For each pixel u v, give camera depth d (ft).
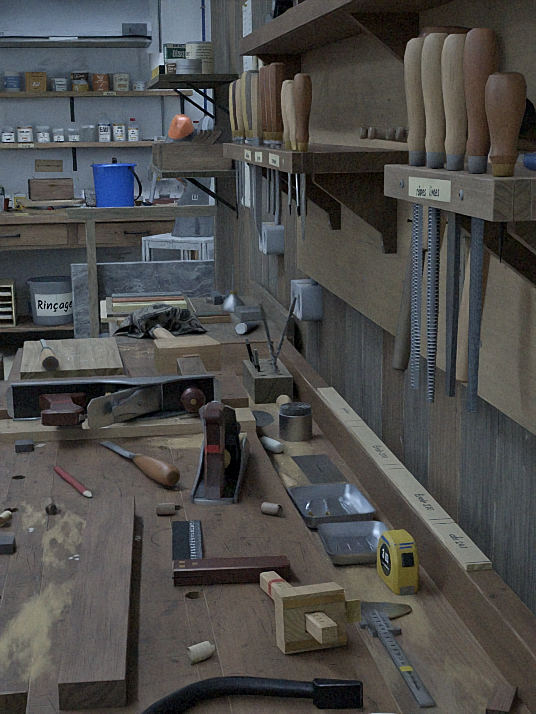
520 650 3.527
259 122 6.588
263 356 8.294
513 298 3.945
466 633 4.000
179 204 19.121
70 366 7.172
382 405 6.421
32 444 5.617
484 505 4.739
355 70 6.171
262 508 4.666
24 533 4.494
